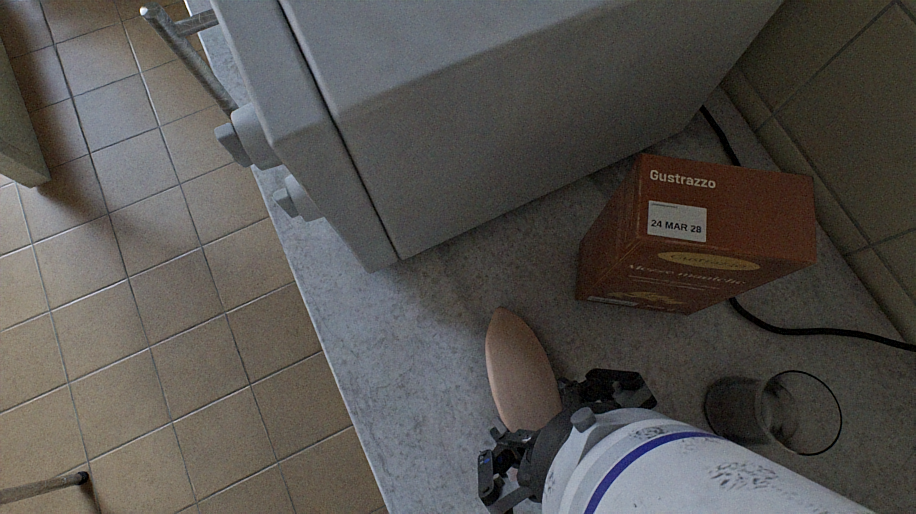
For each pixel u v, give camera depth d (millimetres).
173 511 1212
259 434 1263
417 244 447
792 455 439
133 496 1220
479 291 478
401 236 411
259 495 1223
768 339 468
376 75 243
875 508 428
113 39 1591
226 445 1255
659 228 302
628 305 468
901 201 429
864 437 444
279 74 245
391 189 327
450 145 311
